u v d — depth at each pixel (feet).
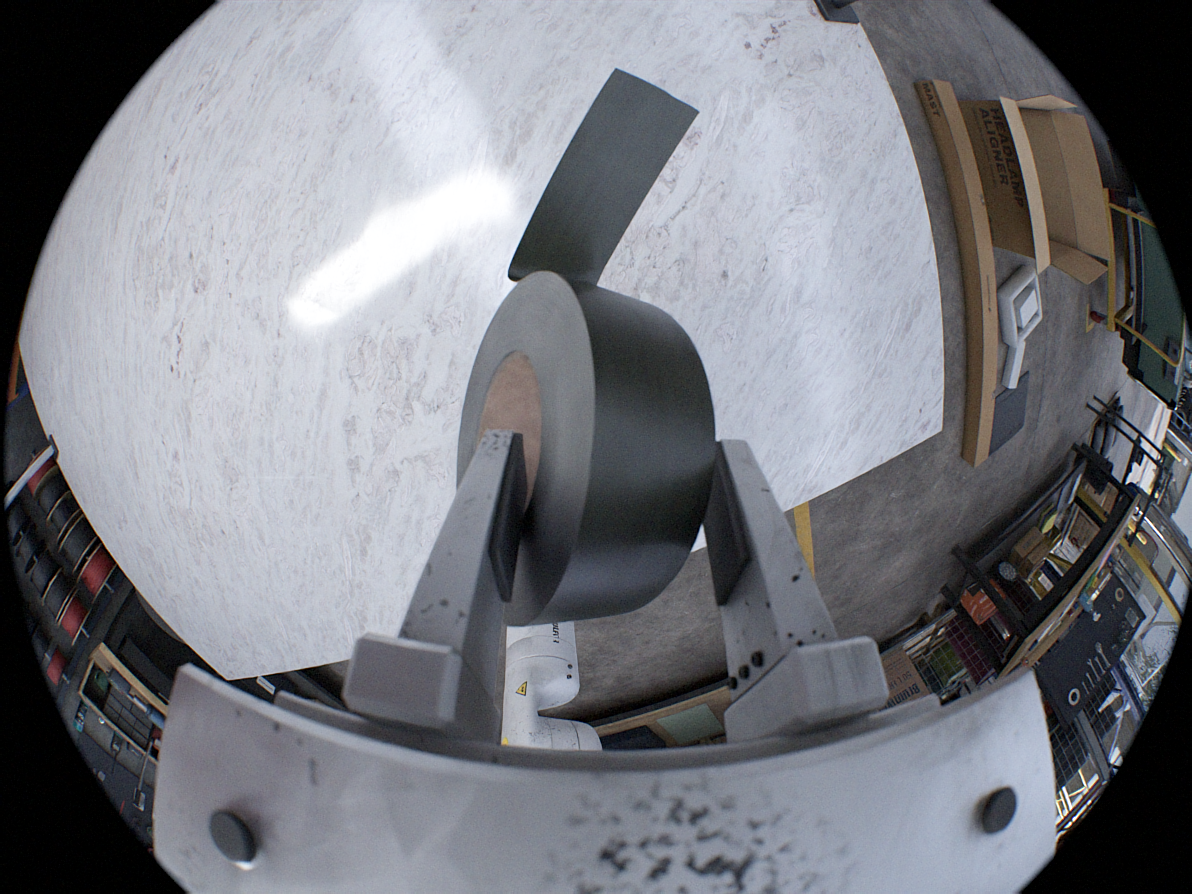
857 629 7.437
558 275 0.300
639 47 0.960
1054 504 6.014
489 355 0.420
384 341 1.419
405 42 0.820
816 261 1.435
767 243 1.391
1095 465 5.209
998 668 5.155
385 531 1.848
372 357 1.441
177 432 1.401
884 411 1.832
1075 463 6.416
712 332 1.557
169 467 1.480
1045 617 4.247
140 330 1.081
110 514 1.522
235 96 0.696
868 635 7.715
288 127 0.889
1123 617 3.212
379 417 1.566
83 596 2.358
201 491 1.591
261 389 1.410
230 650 2.315
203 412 1.391
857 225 1.356
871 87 1.002
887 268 1.457
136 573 1.824
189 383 1.303
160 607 2.034
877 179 1.243
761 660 0.202
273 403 1.452
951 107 2.297
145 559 1.766
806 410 1.778
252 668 2.444
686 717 6.862
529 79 1.001
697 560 5.577
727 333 1.565
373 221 1.186
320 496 1.710
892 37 2.096
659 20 0.891
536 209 0.354
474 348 1.486
